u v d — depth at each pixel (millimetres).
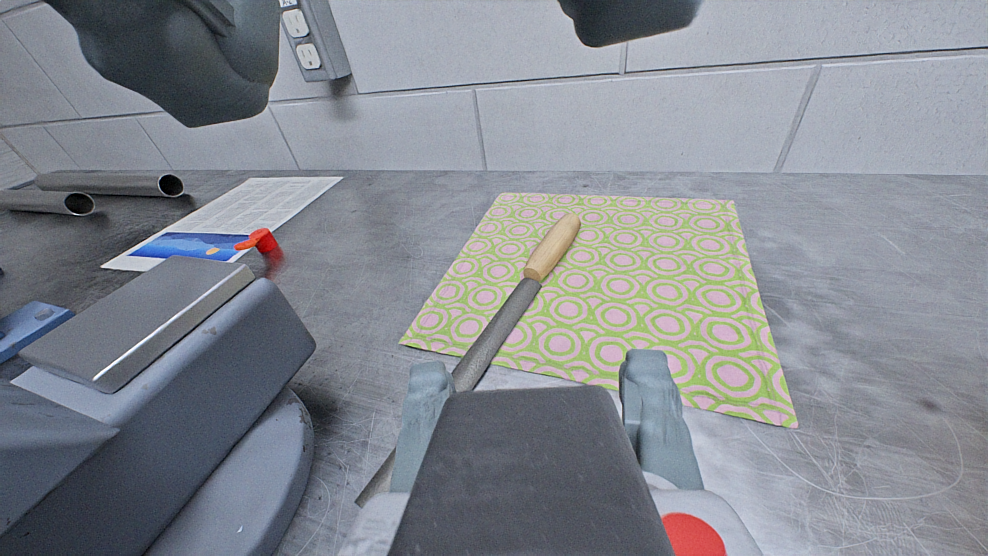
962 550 153
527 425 56
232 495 187
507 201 462
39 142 947
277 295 219
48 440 121
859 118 391
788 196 388
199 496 187
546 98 480
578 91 462
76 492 141
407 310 325
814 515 170
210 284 195
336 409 253
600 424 54
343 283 371
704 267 314
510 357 267
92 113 799
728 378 230
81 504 142
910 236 313
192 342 179
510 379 253
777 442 198
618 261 336
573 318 289
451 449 52
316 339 311
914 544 157
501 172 541
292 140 667
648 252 342
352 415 247
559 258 333
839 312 260
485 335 276
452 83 506
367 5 475
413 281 358
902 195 361
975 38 326
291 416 231
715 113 431
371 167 649
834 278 286
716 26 379
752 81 400
